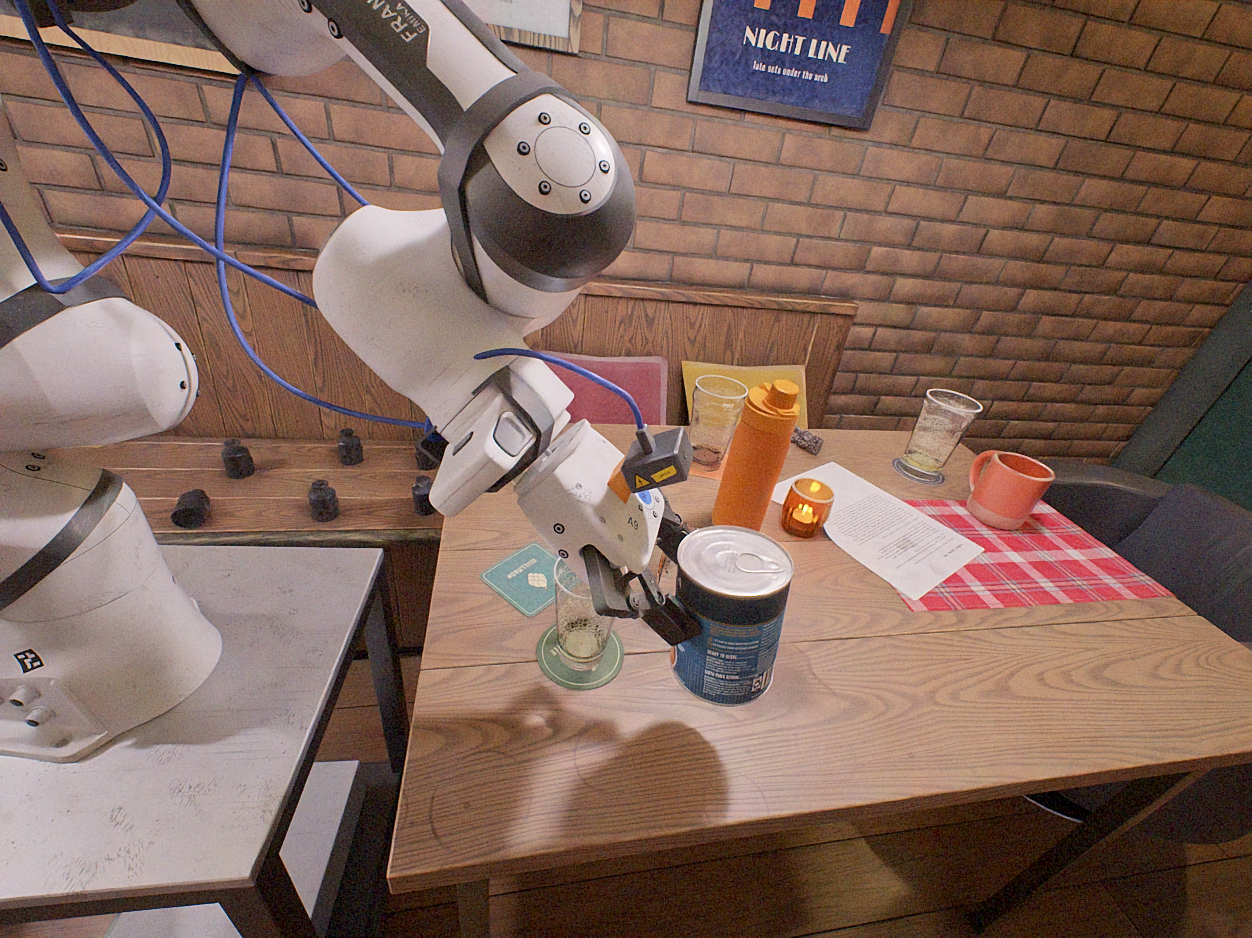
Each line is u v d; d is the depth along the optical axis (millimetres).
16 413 359
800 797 471
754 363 1517
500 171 267
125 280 1153
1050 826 1228
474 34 278
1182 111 1405
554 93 284
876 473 986
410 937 926
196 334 1223
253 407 1318
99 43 977
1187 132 1439
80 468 458
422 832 412
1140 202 1530
